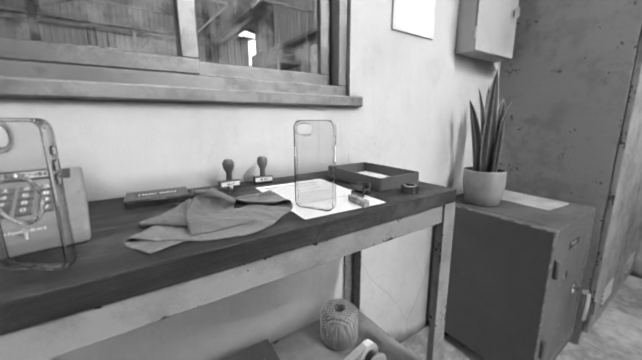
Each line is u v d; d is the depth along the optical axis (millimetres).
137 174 566
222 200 448
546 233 857
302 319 869
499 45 1119
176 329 657
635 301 1460
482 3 1009
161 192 533
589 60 1053
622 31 977
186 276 319
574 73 1092
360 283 931
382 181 587
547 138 1185
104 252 325
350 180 663
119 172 549
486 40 1061
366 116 887
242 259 355
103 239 361
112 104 526
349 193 579
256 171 708
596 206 1082
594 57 1041
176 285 319
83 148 513
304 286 853
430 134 1087
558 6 1109
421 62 993
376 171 768
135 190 568
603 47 1019
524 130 1251
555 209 1044
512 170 1308
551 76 1151
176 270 312
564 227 875
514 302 954
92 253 323
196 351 693
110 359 590
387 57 898
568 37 1095
